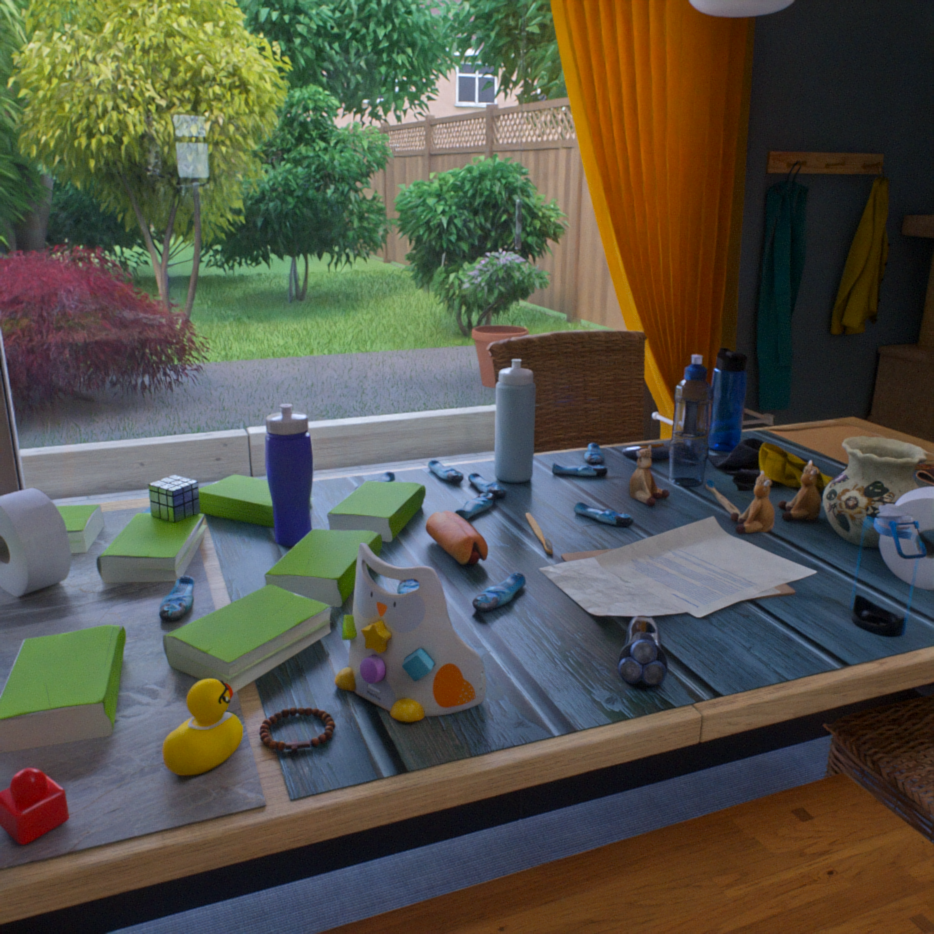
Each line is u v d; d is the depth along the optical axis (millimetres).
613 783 1654
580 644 1166
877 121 3165
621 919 1093
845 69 3052
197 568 1378
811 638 1187
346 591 1275
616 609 1252
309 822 863
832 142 3121
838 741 1441
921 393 3284
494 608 1255
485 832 1869
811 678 1095
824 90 3046
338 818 874
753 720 1054
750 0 1449
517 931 1074
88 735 960
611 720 1004
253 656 1071
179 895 1379
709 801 1969
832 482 1499
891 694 1879
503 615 1241
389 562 1408
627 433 2408
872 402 3558
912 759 1391
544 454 1959
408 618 989
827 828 1249
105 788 885
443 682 1001
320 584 1256
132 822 839
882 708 1514
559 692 1058
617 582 1335
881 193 3109
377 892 1712
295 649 1136
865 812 1281
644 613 1238
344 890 1716
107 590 1303
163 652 1136
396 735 974
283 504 1436
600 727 994
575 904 1115
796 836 1233
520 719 1005
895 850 1209
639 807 1948
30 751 940
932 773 1360
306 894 1706
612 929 1078
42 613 1233
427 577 976
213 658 1051
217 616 1140
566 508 1642
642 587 1318
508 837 1855
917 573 1331
